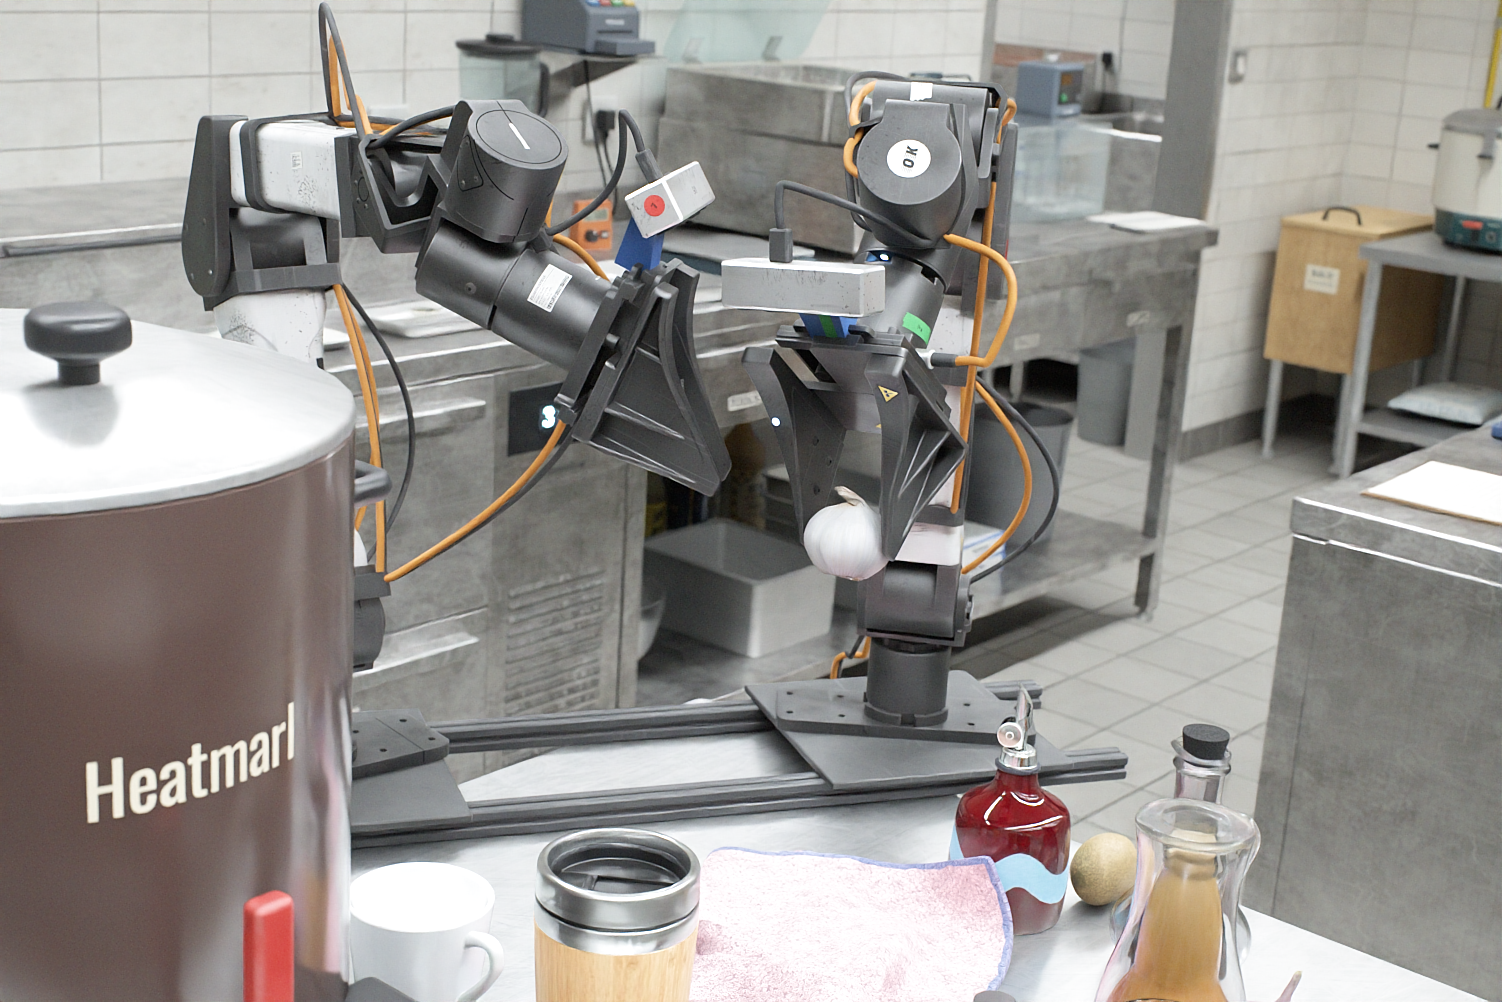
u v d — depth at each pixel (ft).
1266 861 8.457
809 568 12.712
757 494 14.332
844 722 5.295
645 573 12.996
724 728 5.476
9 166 10.274
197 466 2.523
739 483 14.258
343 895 2.992
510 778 5.131
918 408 3.871
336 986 2.988
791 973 3.983
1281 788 8.356
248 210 4.692
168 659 2.530
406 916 4.068
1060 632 15.360
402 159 3.985
